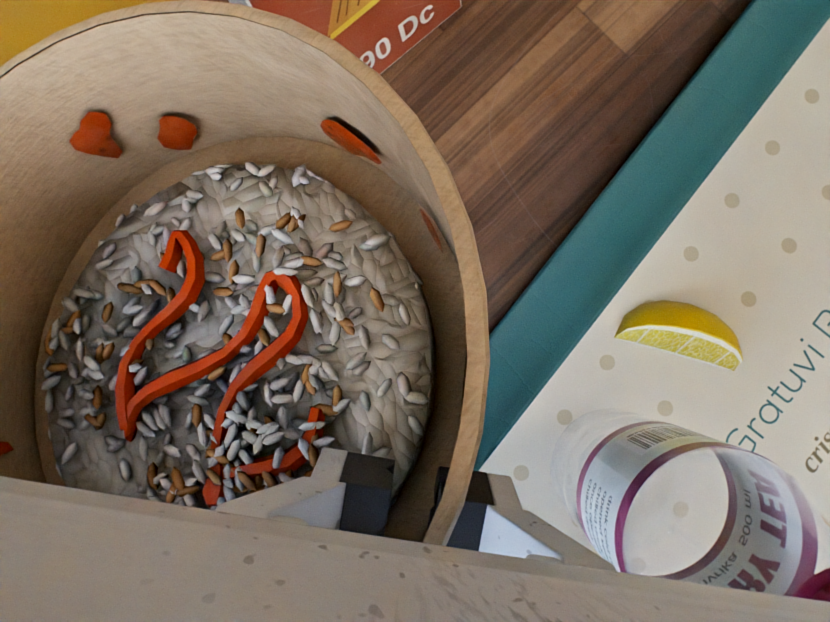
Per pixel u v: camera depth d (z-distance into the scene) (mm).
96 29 137
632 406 330
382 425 149
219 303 168
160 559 65
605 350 331
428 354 149
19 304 178
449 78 341
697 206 335
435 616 64
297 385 152
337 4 279
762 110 337
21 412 179
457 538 112
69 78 148
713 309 332
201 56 145
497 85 341
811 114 337
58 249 183
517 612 66
